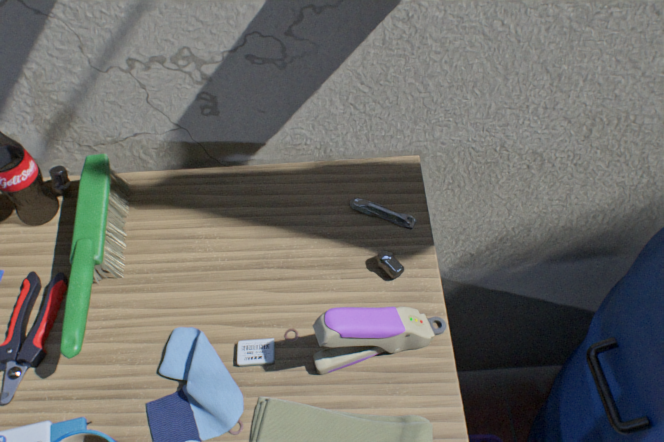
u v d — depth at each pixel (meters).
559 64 0.808
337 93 0.826
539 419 1.357
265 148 0.902
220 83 0.803
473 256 1.158
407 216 0.833
